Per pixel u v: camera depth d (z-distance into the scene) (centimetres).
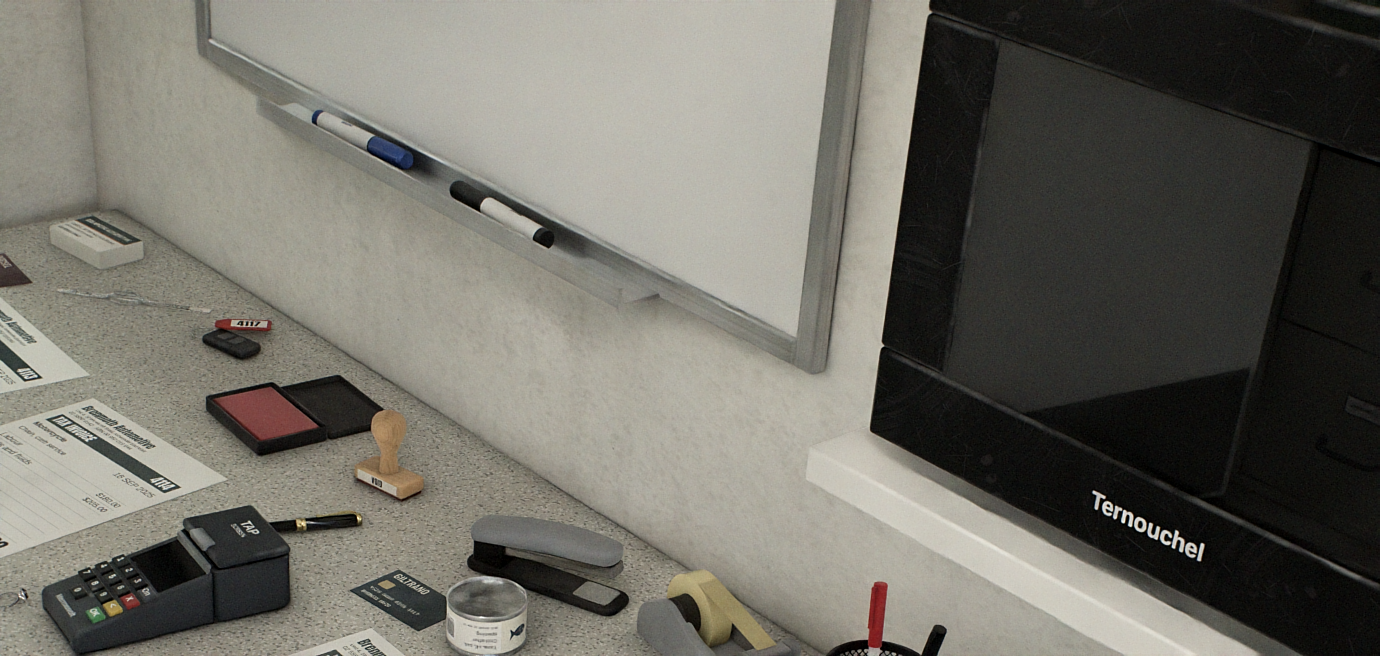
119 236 237.7
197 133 231.1
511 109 186.3
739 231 168.6
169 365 215.7
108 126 245.8
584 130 179.5
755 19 160.5
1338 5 87.0
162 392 210.4
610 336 187.1
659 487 188.1
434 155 196.5
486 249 197.3
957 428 104.9
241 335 223.0
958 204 100.6
